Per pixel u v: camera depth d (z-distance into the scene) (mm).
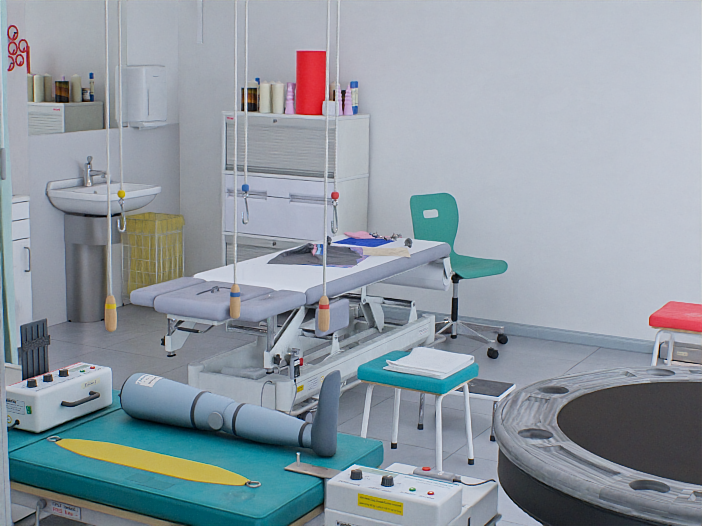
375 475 2890
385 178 7561
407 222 7533
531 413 3249
